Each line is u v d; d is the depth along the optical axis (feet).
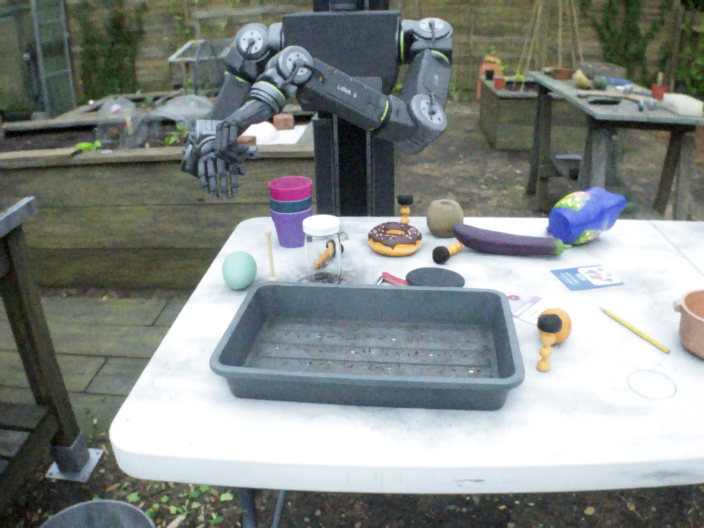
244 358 2.639
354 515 4.853
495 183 13.131
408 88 3.997
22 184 8.117
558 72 10.360
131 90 26.480
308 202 3.709
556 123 15.417
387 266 3.535
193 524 4.738
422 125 3.676
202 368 2.601
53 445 5.088
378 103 3.553
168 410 2.328
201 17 22.554
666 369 2.498
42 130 10.954
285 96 3.273
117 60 25.970
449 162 14.780
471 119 19.862
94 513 3.920
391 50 4.337
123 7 24.825
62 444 5.072
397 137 3.738
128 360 7.002
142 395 2.416
